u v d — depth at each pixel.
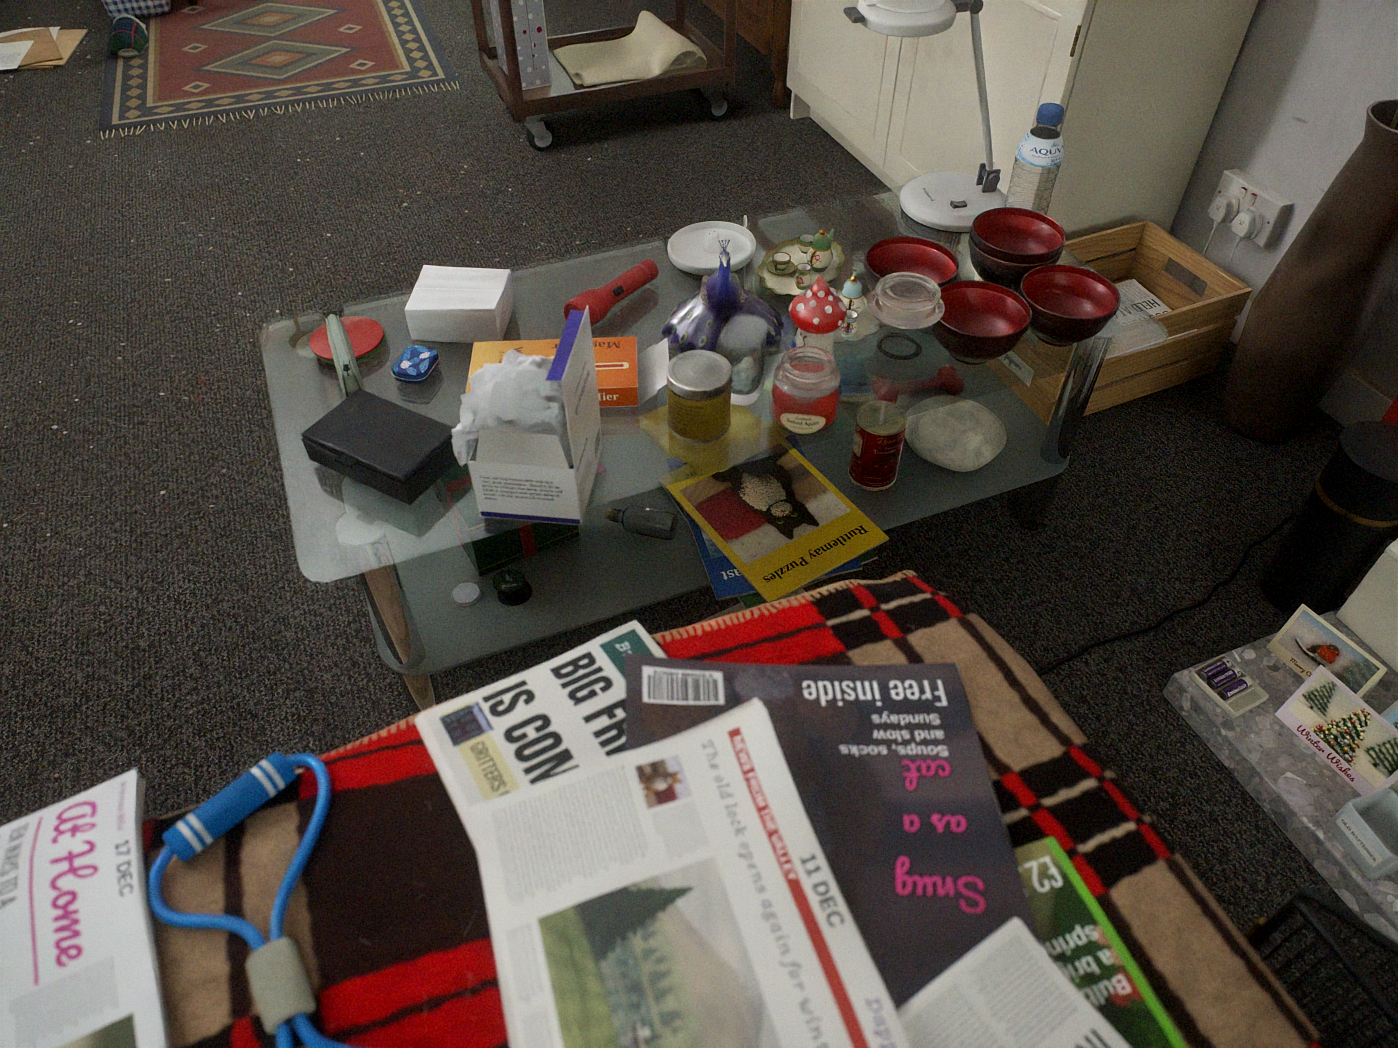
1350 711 1.214
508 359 0.997
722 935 0.624
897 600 0.891
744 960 0.612
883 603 0.886
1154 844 0.734
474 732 0.774
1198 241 1.984
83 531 1.588
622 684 0.810
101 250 2.180
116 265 2.138
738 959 0.613
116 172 2.432
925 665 0.823
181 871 0.709
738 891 0.645
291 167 2.454
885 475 1.428
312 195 2.356
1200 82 1.777
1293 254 1.553
